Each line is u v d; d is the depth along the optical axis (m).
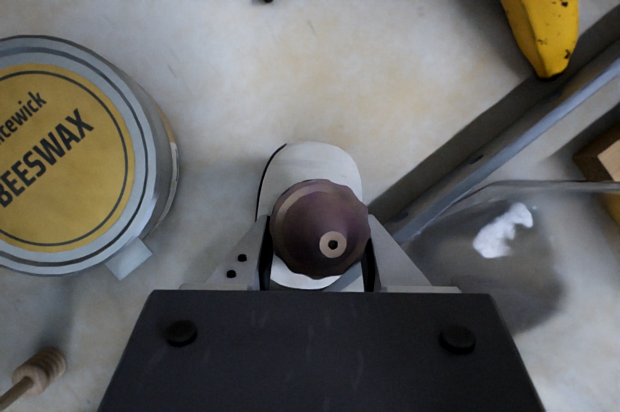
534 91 0.261
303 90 0.260
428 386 0.077
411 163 0.267
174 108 0.261
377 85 0.260
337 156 0.169
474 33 0.255
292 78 0.259
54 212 0.219
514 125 0.252
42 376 0.260
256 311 0.094
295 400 0.076
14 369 0.286
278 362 0.083
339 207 0.131
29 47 0.206
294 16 0.253
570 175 0.269
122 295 0.279
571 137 0.266
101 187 0.218
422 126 0.264
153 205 0.219
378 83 0.260
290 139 0.264
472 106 0.262
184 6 0.252
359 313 0.092
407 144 0.265
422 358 0.082
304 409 0.074
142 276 0.277
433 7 0.253
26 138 0.213
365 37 0.255
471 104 0.262
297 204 0.133
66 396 0.290
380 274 0.128
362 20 0.254
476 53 0.257
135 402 0.077
